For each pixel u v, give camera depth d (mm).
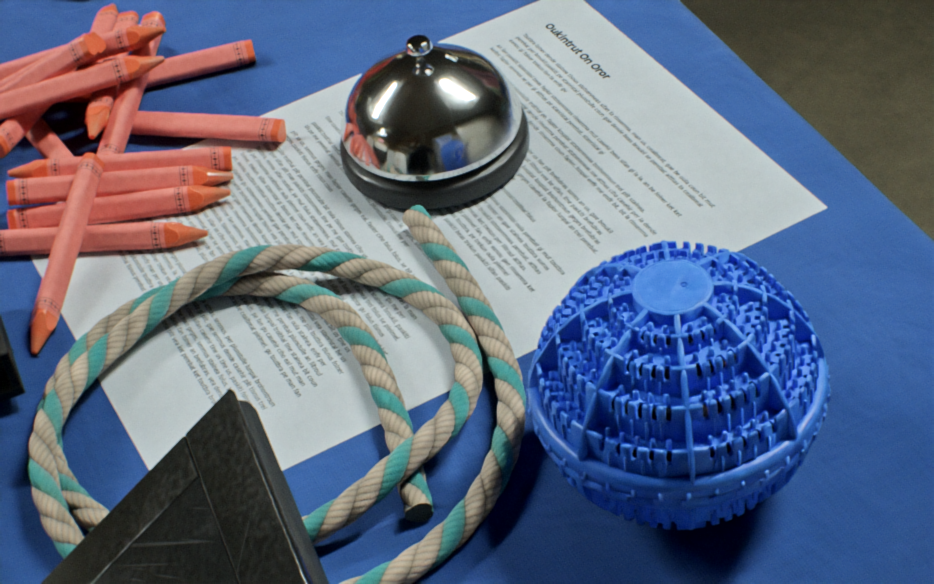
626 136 783
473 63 761
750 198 742
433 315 700
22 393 694
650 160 768
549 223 745
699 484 563
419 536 629
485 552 620
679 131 781
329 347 706
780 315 582
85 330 730
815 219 728
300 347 708
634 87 809
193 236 758
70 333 731
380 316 716
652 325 565
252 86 846
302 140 809
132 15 868
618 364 564
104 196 780
